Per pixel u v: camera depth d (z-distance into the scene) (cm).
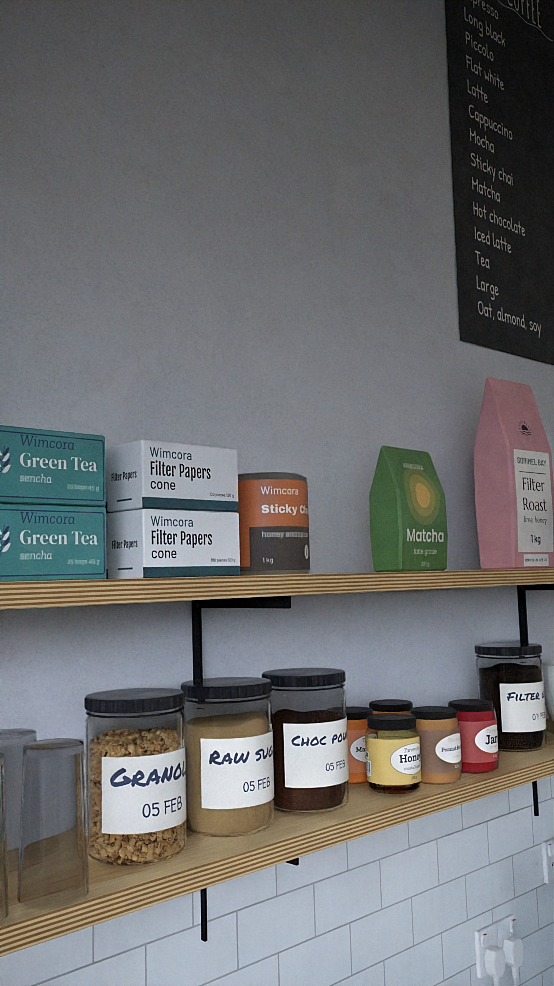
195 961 118.8
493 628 173.9
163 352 125.2
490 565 158.3
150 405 122.9
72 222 117.0
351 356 152.5
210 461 105.7
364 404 153.7
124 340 120.9
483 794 131.3
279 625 135.6
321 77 153.7
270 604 113.2
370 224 159.2
